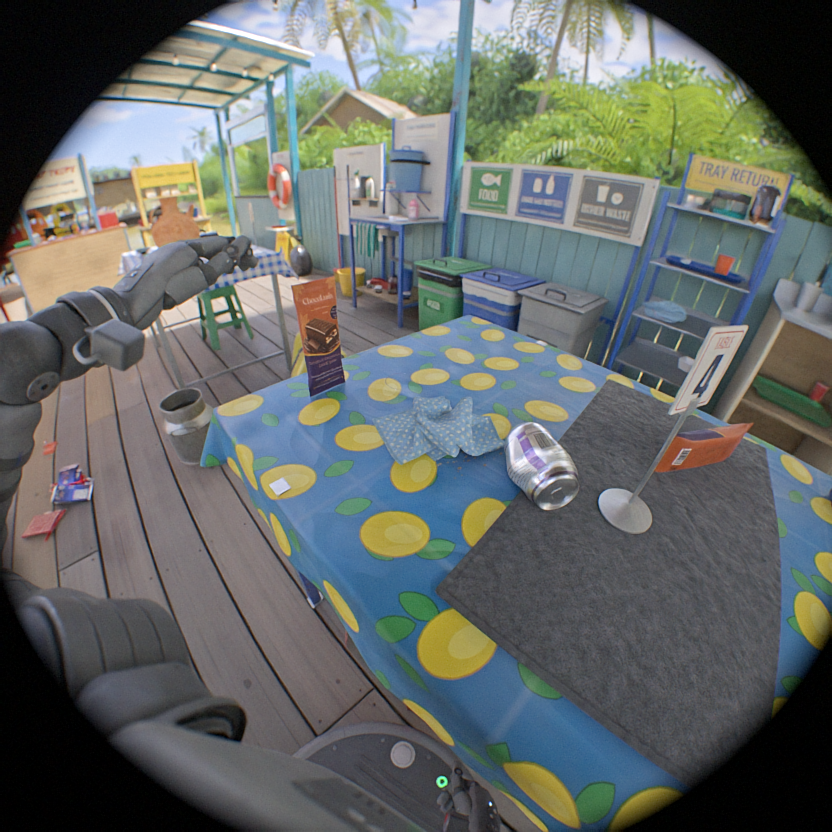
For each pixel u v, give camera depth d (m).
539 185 1.902
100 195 4.054
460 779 0.407
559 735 0.217
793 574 0.319
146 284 0.247
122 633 0.132
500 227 2.298
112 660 0.118
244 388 1.910
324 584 0.381
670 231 1.527
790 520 0.388
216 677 0.758
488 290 1.917
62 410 1.626
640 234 1.637
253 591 0.973
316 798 0.093
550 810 0.194
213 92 3.870
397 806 0.455
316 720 0.710
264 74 3.553
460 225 2.524
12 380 0.160
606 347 2.071
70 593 0.152
